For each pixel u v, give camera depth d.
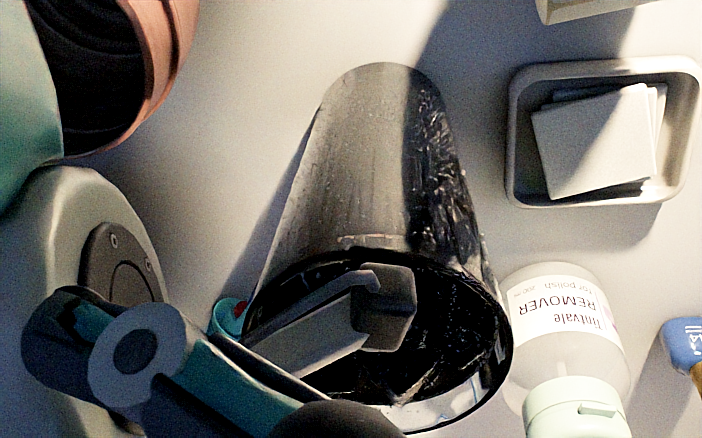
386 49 0.328
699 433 0.488
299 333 0.172
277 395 0.064
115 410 0.068
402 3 0.314
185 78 0.342
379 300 0.160
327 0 0.315
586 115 0.324
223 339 0.073
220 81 0.342
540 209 0.379
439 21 0.318
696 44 0.319
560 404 0.337
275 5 0.318
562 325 0.360
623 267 0.401
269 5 0.318
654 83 0.326
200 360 0.068
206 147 0.366
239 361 0.071
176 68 0.254
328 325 0.170
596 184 0.346
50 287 0.099
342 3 0.316
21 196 0.106
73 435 0.098
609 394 0.341
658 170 0.355
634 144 0.332
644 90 0.315
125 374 0.069
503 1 0.311
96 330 0.076
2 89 0.105
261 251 0.407
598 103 0.320
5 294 0.096
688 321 0.416
